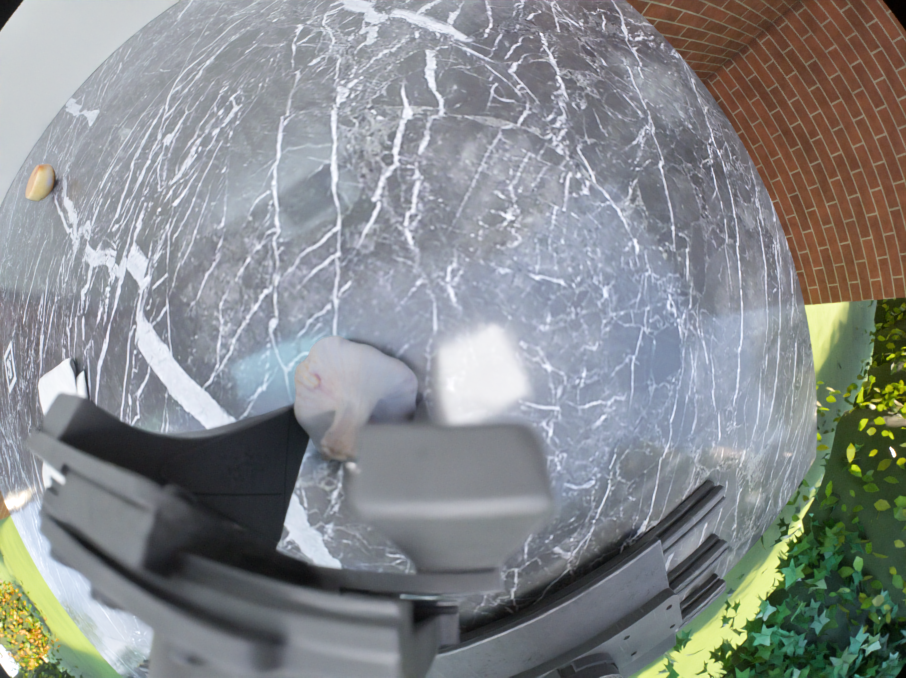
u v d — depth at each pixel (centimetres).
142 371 14.2
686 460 17.8
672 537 15.7
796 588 56.8
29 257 11.4
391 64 15.4
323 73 15.0
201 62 13.6
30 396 11.8
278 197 15.0
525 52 16.3
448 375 16.1
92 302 13.4
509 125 16.2
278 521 10.2
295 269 15.2
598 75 16.8
